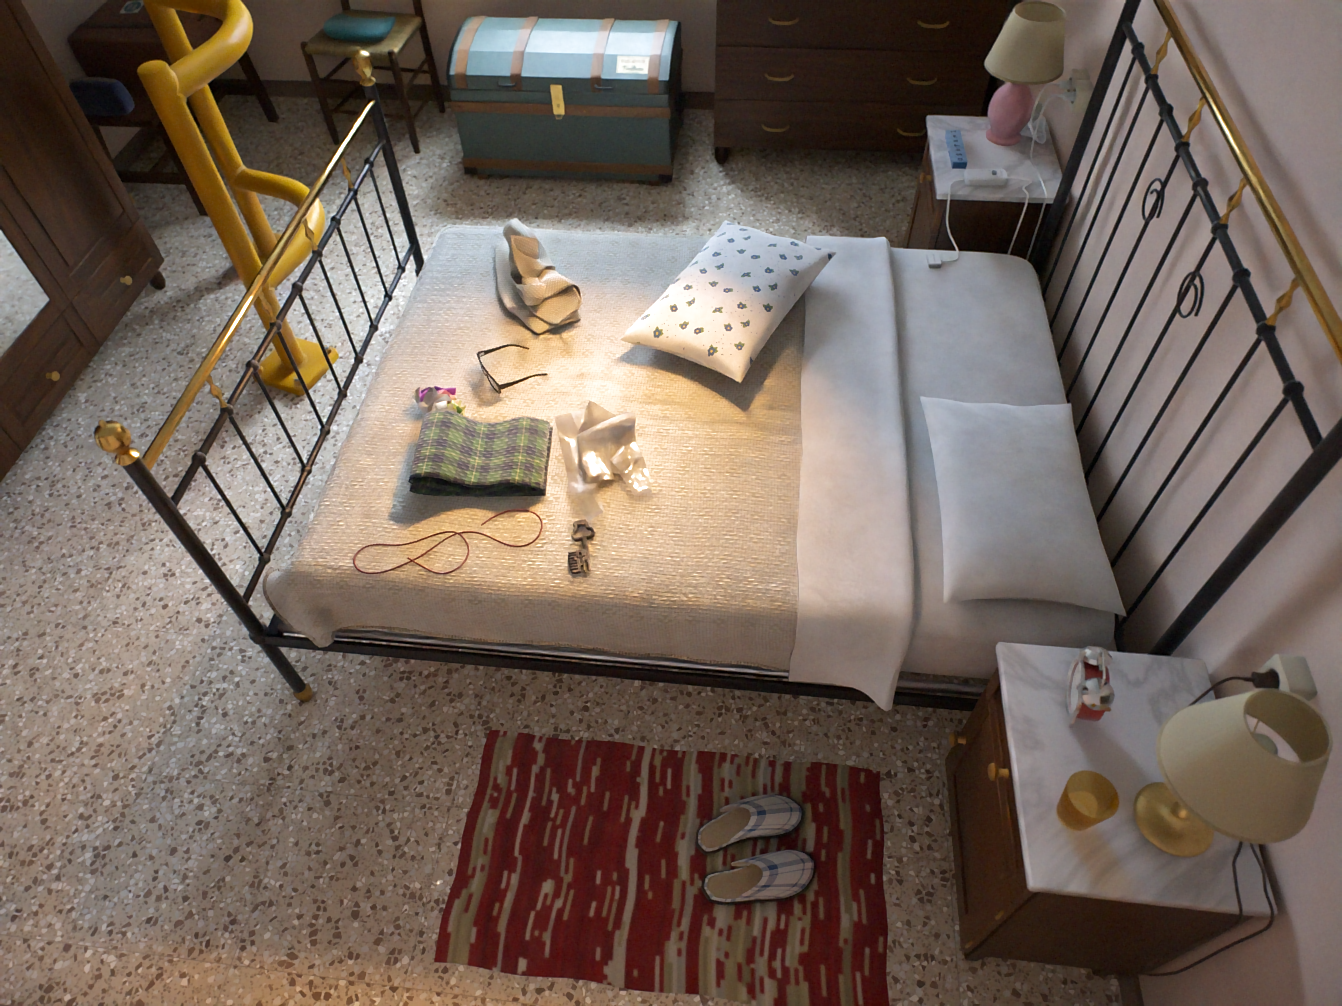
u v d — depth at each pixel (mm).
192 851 2139
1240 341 1633
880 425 2163
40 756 2302
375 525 2050
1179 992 1678
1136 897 1394
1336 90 1408
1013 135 2718
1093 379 2323
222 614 2554
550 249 2678
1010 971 1925
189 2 2731
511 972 1952
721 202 3745
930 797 2164
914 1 3285
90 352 3086
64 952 2008
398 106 4333
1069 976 1915
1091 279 2219
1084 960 1752
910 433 2174
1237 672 1564
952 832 1958
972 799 1844
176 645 2495
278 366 3153
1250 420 1581
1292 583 1427
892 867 2066
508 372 2351
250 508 2794
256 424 3022
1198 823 1441
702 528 2015
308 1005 1927
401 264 2793
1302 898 1347
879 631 1835
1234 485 1617
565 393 2297
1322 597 1352
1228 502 1633
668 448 2168
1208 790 1235
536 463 2089
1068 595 1794
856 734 2269
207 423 3032
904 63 3461
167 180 3709
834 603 1856
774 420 2203
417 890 2067
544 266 2489
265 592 2072
